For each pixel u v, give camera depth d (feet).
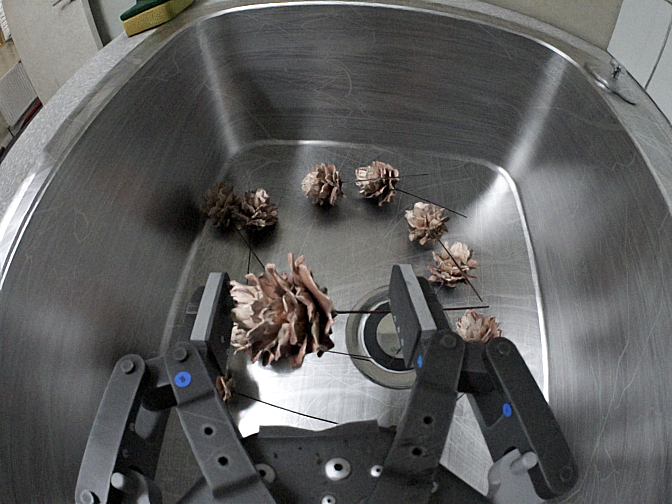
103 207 0.572
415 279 0.391
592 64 0.616
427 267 0.866
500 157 1.114
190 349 0.293
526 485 0.186
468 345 0.320
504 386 0.256
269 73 0.973
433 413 0.226
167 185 0.818
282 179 1.117
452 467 0.637
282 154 1.184
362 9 0.757
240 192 1.091
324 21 0.803
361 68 0.933
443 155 1.174
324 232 1.000
